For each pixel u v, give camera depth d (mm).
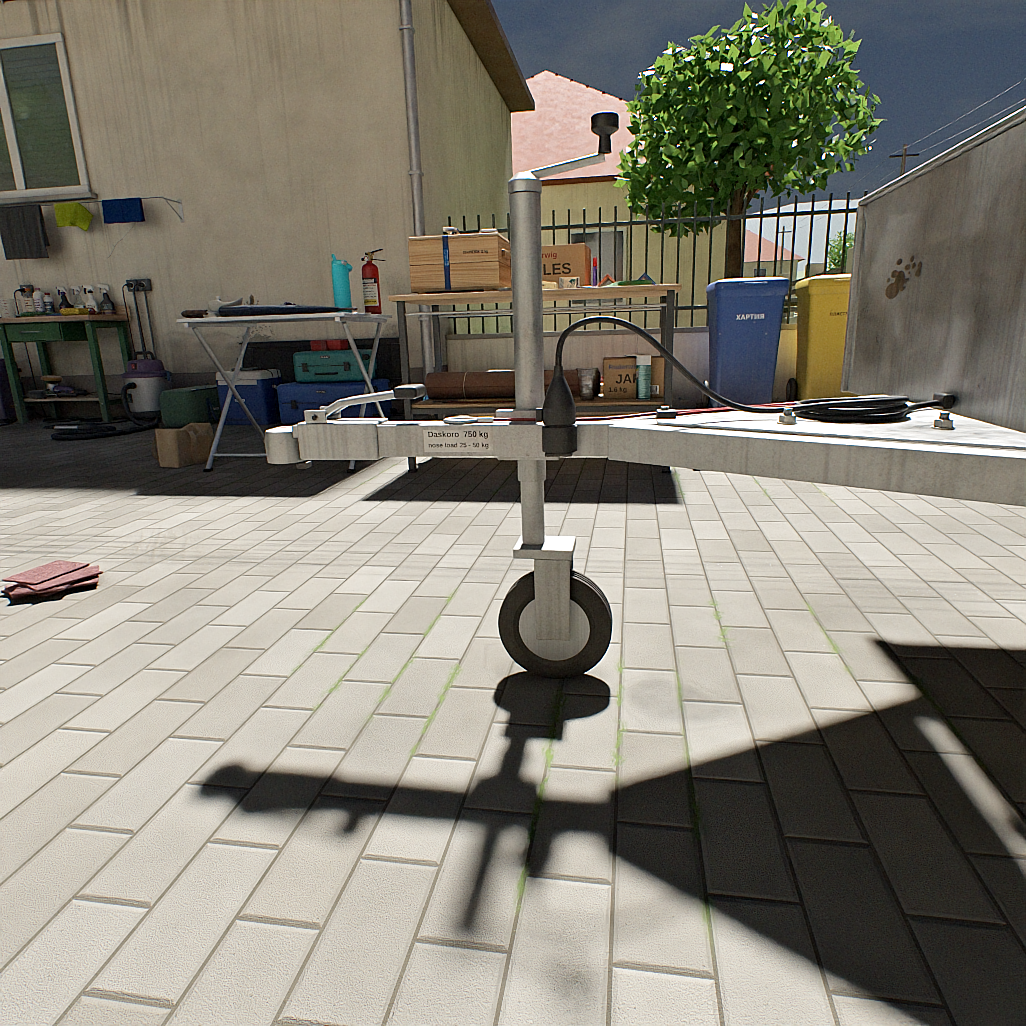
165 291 5408
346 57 4743
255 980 653
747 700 1112
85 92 5108
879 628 1355
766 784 908
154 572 1822
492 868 780
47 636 1442
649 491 2543
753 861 779
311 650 1339
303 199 5043
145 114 5076
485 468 3069
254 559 1903
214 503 2572
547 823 849
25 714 1139
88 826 869
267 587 1686
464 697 1148
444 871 778
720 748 988
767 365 4604
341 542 2035
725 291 4471
